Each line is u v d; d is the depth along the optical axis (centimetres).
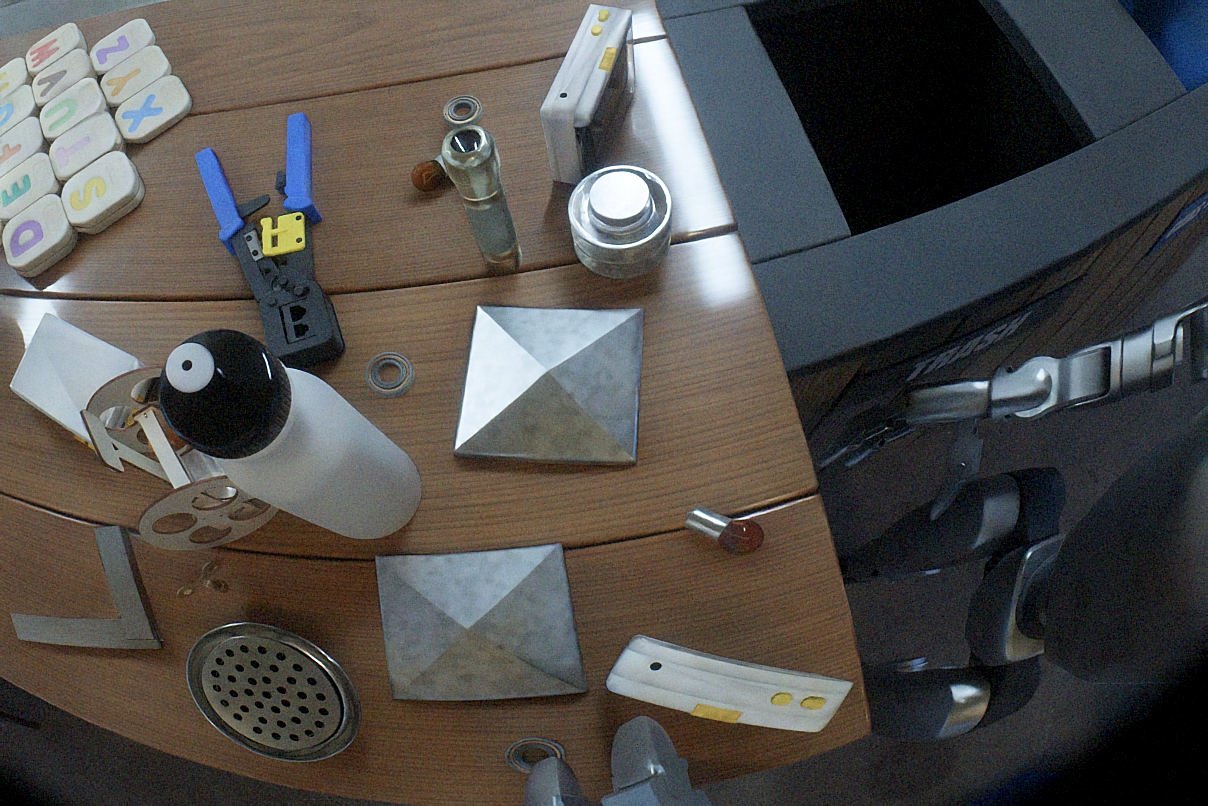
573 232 45.3
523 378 37.5
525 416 35.9
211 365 21.7
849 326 45.8
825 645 22.0
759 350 38.7
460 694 22.1
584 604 27.4
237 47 68.3
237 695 20.4
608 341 39.4
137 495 32.7
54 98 62.6
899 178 107.0
